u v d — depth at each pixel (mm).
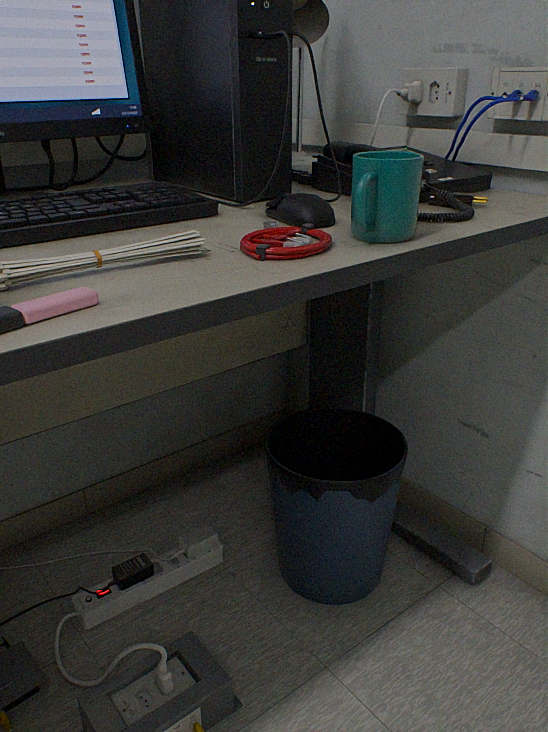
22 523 1346
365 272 654
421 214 814
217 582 1249
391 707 1001
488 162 1051
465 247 749
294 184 1106
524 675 1052
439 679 1046
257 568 1283
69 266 596
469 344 1205
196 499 1493
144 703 951
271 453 1203
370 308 1252
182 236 660
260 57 874
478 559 1238
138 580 1185
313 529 1106
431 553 1285
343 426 1282
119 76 965
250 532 1384
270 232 741
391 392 1409
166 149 1073
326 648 1104
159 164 1106
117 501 1485
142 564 1192
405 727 970
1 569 1288
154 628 1147
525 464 1178
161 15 977
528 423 1149
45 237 735
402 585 1238
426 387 1322
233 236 757
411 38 1126
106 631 1142
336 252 685
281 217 817
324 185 1027
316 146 1388
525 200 949
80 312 519
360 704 1006
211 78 915
